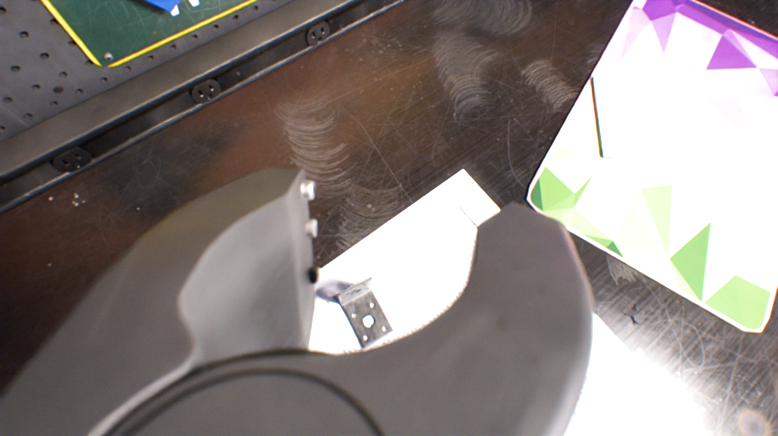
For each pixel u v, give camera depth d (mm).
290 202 116
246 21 497
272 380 62
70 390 59
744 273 471
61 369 62
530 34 589
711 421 413
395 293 440
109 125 440
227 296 95
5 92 389
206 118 505
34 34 368
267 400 59
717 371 432
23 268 425
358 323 424
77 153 440
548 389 62
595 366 426
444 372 64
